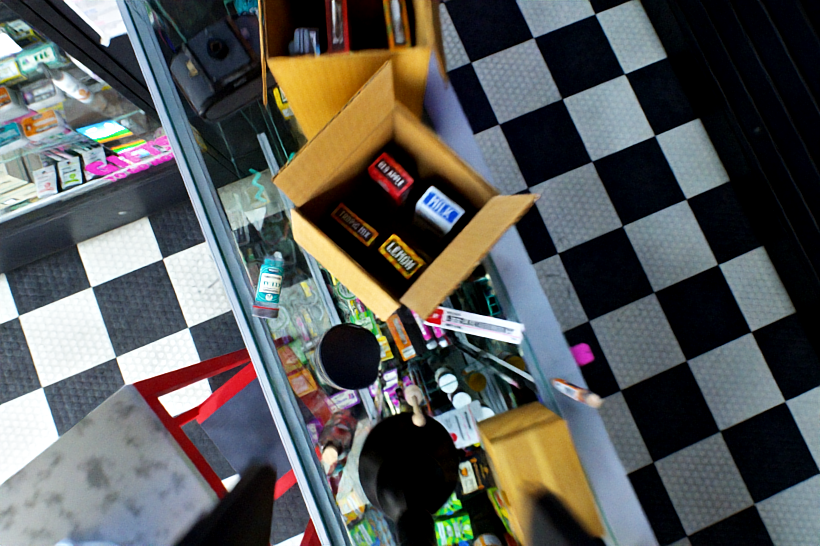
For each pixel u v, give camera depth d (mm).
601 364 1417
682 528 1369
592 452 464
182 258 1425
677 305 1443
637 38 1539
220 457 1363
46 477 520
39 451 1354
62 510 517
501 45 1526
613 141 1498
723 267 1459
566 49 1530
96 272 1415
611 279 1447
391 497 388
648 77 1525
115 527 516
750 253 1466
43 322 1395
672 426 1401
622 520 458
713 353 1428
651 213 1474
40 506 517
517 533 414
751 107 1319
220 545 66
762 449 1399
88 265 1417
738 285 1454
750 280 1456
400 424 444
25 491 518
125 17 505
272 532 1343
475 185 341
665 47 1528
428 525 314
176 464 525
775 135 1283
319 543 658
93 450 524
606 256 1455
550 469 387
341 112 271
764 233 1444
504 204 300
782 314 1447
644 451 1391
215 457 1362
